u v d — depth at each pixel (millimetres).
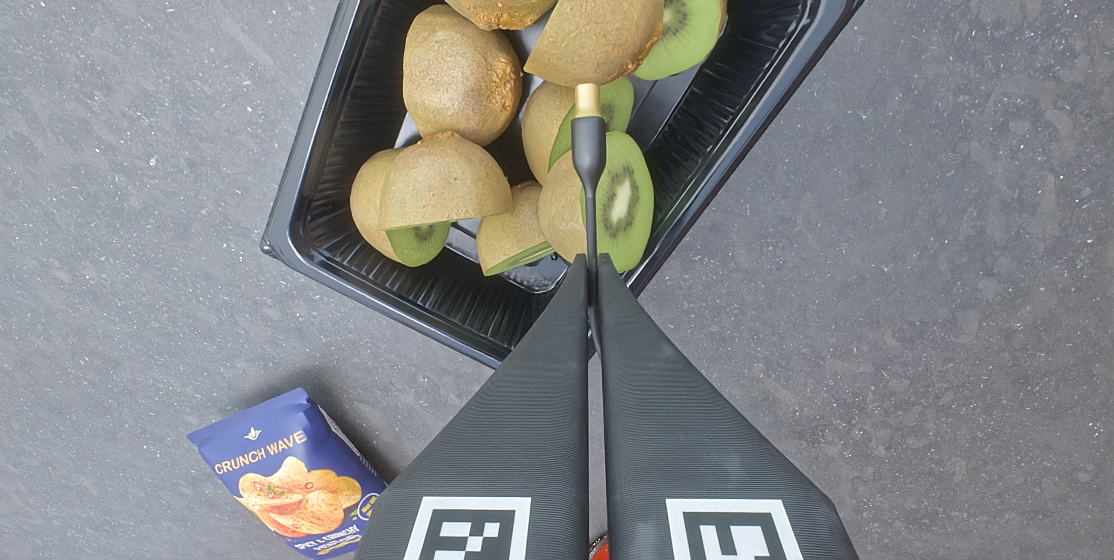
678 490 80
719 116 204
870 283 277
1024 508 347
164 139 263
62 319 319
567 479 84
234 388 337
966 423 317
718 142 200
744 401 319
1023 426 316
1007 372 298
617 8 153
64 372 339
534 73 180
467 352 246
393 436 349
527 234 220
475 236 277
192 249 291
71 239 293
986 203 254
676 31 192
